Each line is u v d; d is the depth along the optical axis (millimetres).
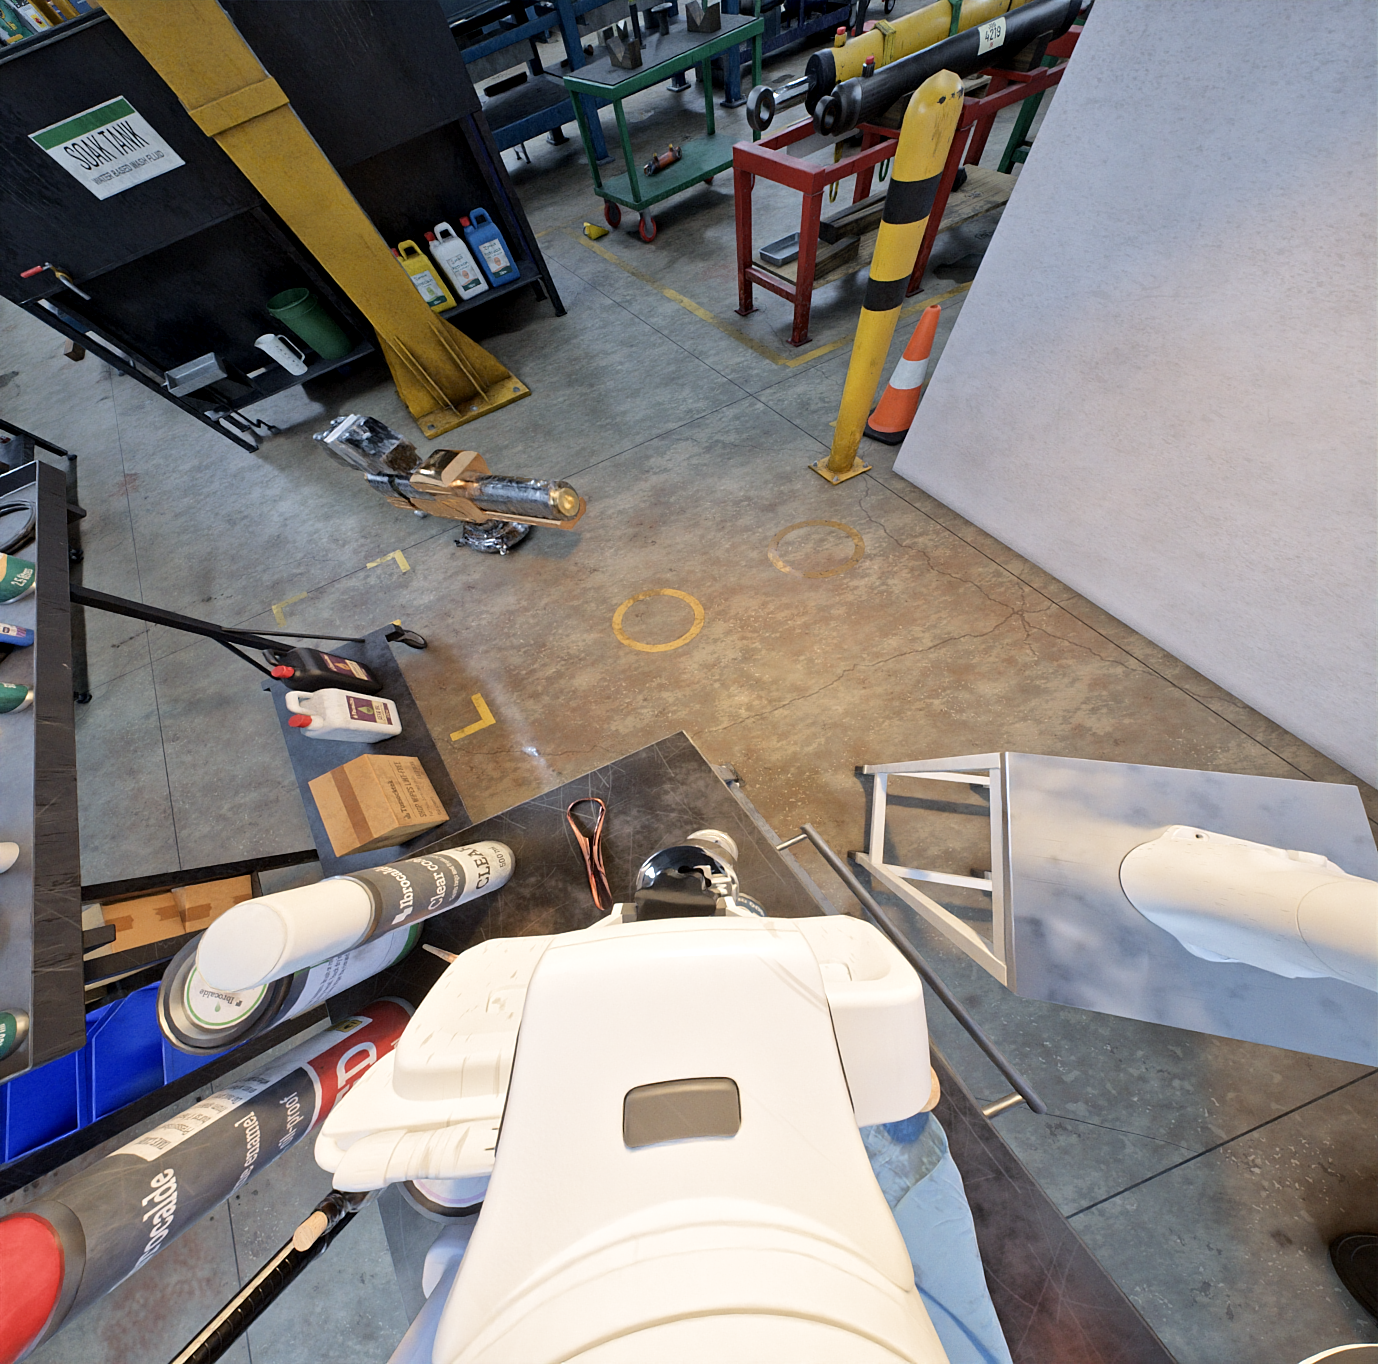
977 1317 248
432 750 1285
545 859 393
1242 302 732
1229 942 370
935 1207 270
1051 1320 248
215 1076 864
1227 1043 931
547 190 3086
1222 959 408
